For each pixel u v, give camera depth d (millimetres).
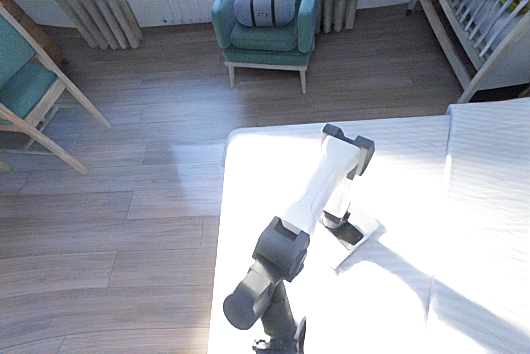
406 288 815
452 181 943
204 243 1565
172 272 1494
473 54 1701
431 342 715
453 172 961
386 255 868
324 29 2434
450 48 1974
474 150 1000
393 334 758
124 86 2337
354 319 783
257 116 2047
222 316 816
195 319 1366
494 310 746
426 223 911
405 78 2128
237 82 2256
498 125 1045
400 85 2094
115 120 2134
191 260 1520
